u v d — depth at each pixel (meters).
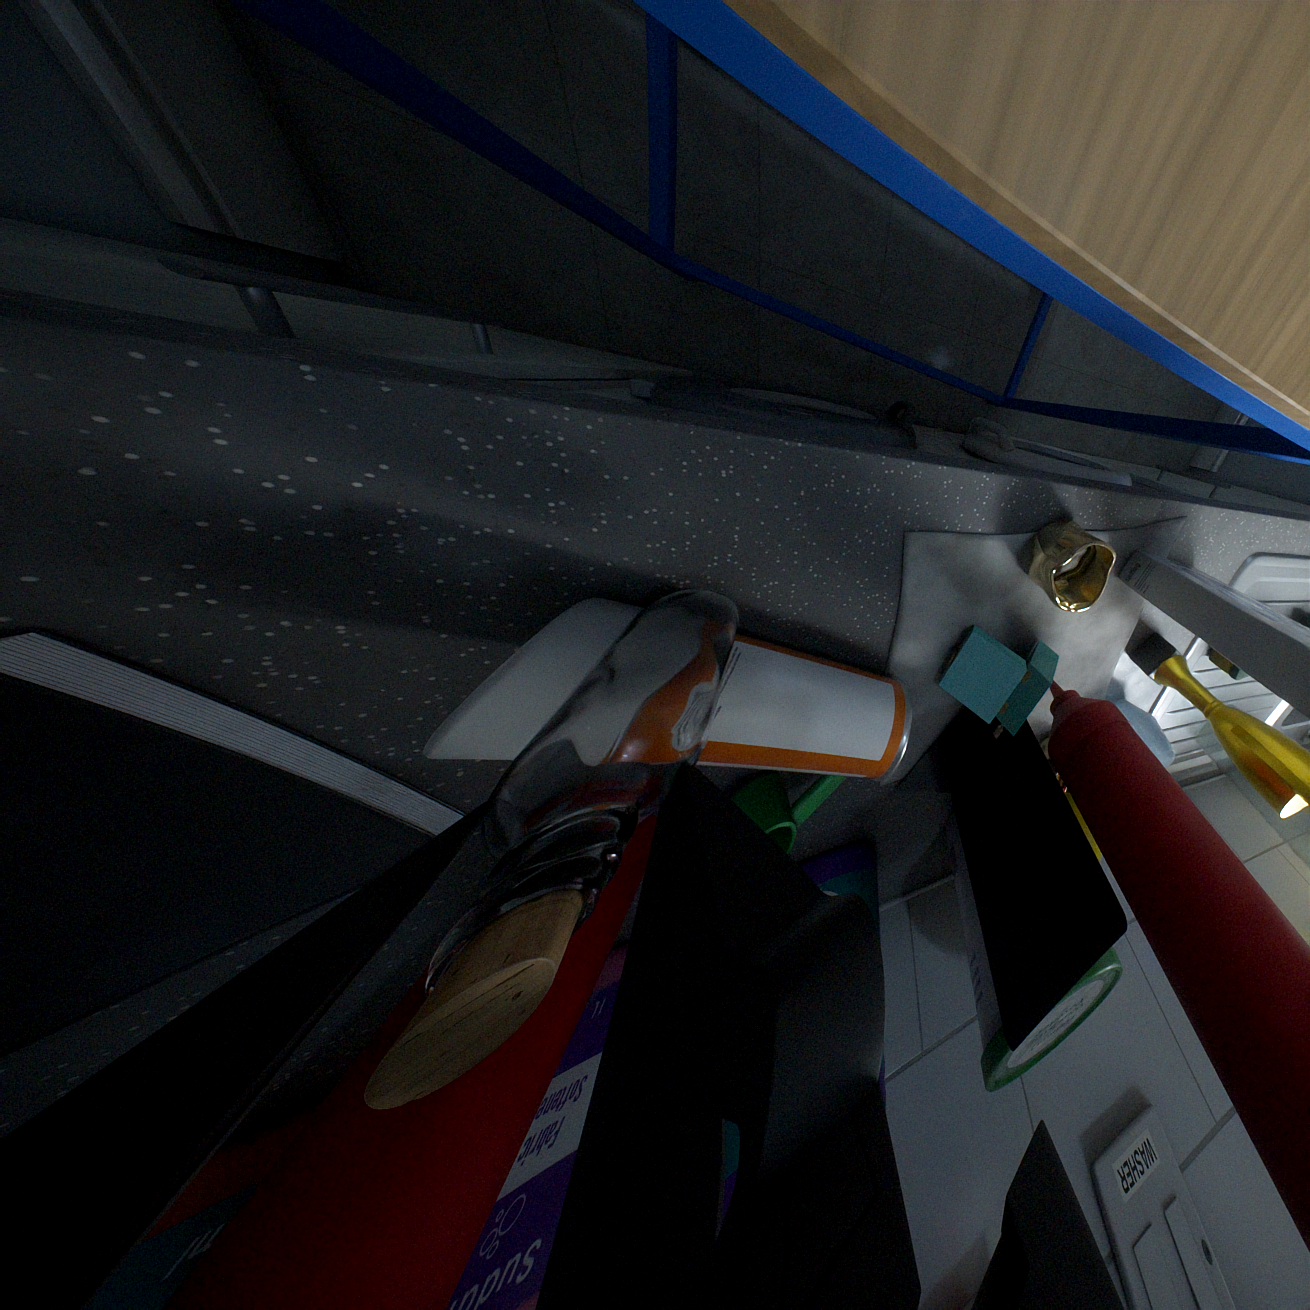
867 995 0.053
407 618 0.145
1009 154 0.114
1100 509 0.259
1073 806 0.421
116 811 0.137
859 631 0.227
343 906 0.053
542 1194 0.205
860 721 0.192
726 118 0.711
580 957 0.180
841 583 0.207
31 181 0.477
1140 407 1.397
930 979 0.364
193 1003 0.182
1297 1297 0.304
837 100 0.109
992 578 0.249
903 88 0.100
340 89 0.596
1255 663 0.206
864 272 0.885
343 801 0.157
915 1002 0.351
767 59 0.106
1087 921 0.231
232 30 0.566
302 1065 0.214
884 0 0.093
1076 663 0.338
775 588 0.193
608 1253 0.051
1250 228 0.156
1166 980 0.409
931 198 0.138
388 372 0.123
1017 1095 0.327
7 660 0.119
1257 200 0.152
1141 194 0.134
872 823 0.327
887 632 0.236
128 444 0.112
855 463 0.178
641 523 0.157
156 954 0.159
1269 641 0.203
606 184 0.696
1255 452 0.410
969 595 0.248
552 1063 0.167
